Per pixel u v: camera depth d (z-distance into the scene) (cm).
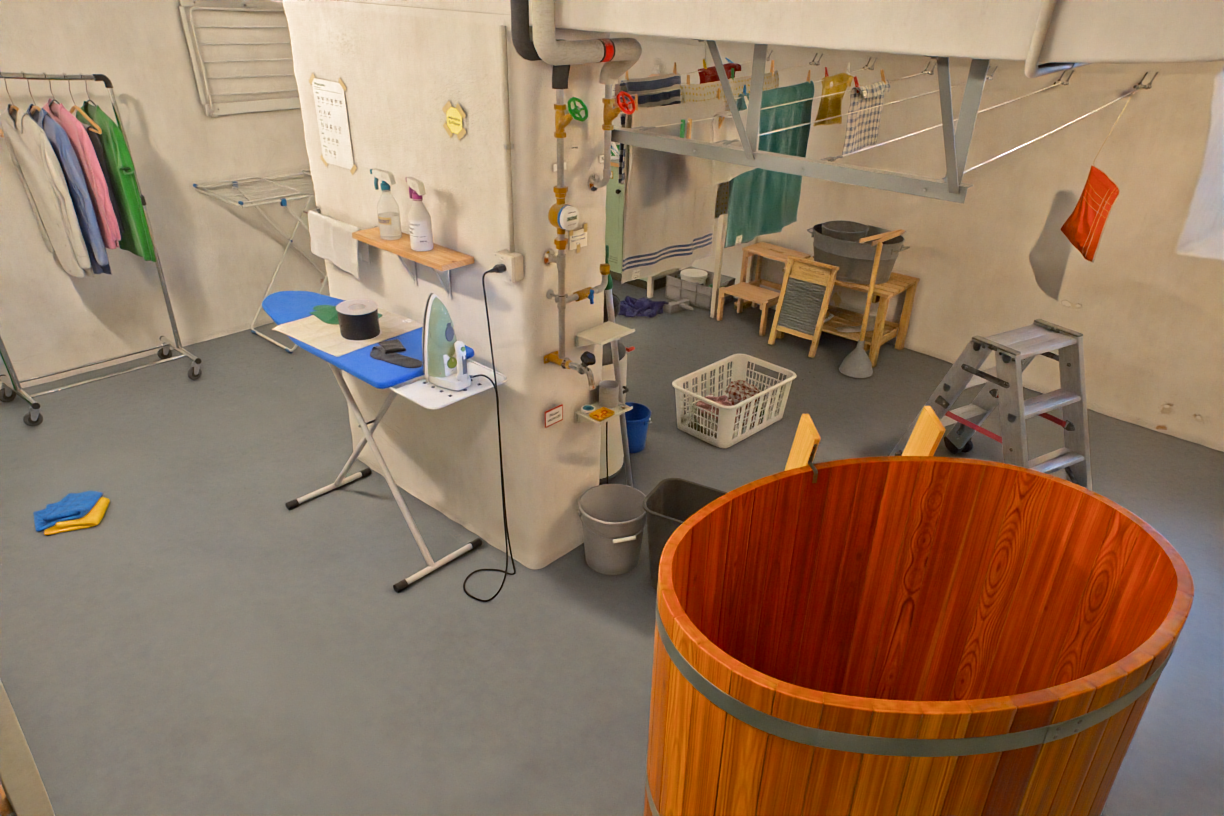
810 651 229.8
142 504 354.2
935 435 201.7
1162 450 414.5
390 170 293.6
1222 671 284.3
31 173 399.5
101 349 468.6
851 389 468.9
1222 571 331.3
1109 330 434.5
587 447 317.3
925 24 159.0
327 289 559.7
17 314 434.7
